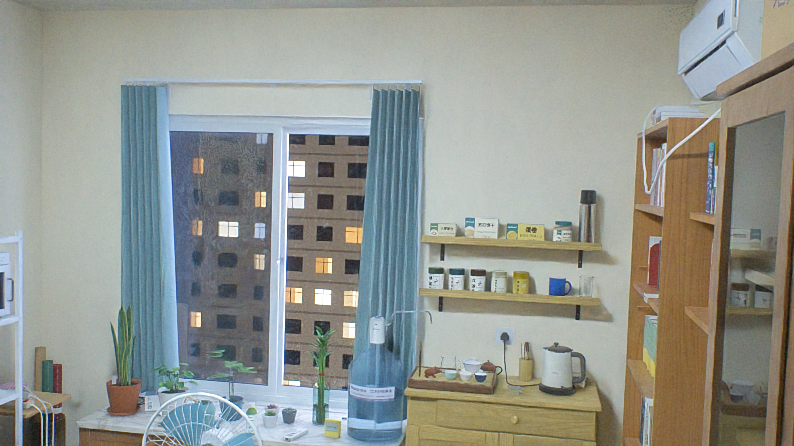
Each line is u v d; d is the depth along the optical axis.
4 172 3.982
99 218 4.225
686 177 2.279
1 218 3.974
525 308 3.812
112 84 4.166
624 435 3.118
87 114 4.204
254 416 3.637
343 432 3.720
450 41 3.808
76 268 4.268
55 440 4.152
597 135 3.700
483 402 3.466
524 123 3.763
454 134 3.830
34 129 4.200
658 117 2.850
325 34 3.926
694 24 2.483
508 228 3.699
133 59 4.134
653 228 3.052
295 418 3.911
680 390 2.316
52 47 4.221
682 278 2.297
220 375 3.823
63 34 4.204
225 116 4.122
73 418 4.324
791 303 0.904
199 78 3.968
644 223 3.058
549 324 3.794
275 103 3.997
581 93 3.704
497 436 3.461
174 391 3.927
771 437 0.936
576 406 3.376
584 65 3.694
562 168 3.740
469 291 3.709
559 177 3.745
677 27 3.605
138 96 3.987
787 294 0.910
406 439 3.541
